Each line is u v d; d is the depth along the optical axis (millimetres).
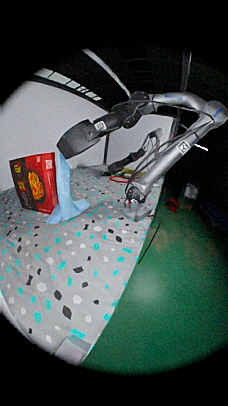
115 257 198
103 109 794
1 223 129
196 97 103
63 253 168
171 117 768
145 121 907
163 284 831
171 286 808
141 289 767
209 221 1970
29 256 122
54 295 88
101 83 2146
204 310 484
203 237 1644
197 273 948
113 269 172
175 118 759
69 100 388
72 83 1594
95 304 103
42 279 100
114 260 191
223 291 626
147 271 964
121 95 3608
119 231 272
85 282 133
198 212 2693
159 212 2195
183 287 789
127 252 216
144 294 720
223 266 1004
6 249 92
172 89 2202
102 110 796
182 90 276
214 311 428
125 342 272
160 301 656
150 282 846
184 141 181
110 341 263
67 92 306
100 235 244
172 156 215
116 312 525
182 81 190
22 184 179
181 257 1186
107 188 536
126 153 1228
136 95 144
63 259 157
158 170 250
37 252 140
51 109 322
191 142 177
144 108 179
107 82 2106
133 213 330
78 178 622
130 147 1164
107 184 595
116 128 210
